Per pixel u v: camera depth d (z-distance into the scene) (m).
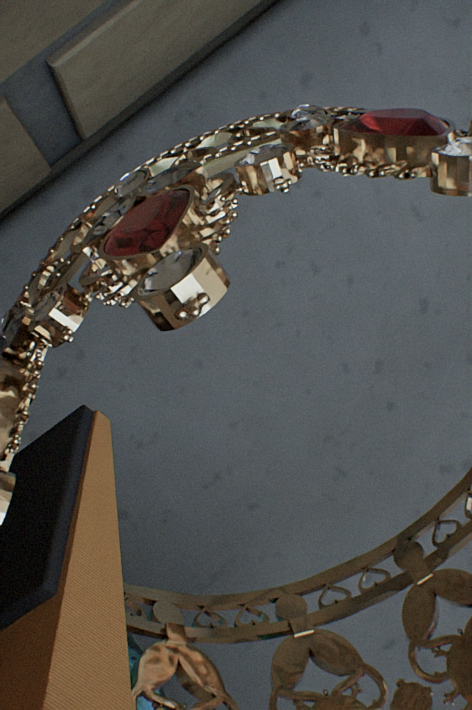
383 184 0.262
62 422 0.127
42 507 0.114
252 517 0.259
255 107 0.260
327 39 0.261
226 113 0.259
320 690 0.260
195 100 0.259
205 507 0.258
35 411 0.256
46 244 0.256
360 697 0.261
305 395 0.260
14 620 0.104
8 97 0.196
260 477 0.259
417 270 0.262
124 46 0.211
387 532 0.261
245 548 0.259
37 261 0.256
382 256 0.262
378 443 0.261
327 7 0.261
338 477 0.261
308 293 0.260
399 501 0.262
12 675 0.097
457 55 0.263
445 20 0.263
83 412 0.126
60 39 0.189
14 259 0.256
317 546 0.260
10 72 0.179
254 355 0.259
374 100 0.262
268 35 0.260
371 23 0.262
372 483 0.261
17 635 0.102
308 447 0.260
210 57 0.261
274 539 0.260
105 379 0.257
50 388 0.256
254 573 0.259
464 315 0.263
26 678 0.094
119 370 0.257
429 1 0.263
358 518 0.261
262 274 0.260
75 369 0.257
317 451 0.260
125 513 0.257
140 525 0.257
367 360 0.261
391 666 0.261
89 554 0.108
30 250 0.256
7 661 0.099
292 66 0.260
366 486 0.261
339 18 0.261
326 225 0.261
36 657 0.096
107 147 0.258
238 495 0.259
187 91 0.259
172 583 0.258
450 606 0.262
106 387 0.257
